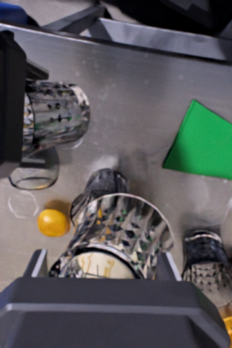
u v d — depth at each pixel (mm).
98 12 1187
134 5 1316
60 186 666
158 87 572
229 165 598
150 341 167
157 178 636
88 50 563
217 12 1101
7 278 770
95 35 1155
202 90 566
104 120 605
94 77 578
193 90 568
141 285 200
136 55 557
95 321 177
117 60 563
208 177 623
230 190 628
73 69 577
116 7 1326
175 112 585
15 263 751
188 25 1321
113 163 634
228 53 1130
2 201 694
